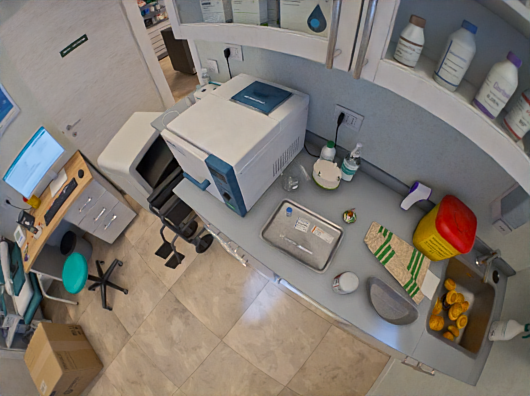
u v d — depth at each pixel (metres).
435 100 0.231
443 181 0.611
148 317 1.353
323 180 0.757
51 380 0.548
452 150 0.506
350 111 0.684
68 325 1.082
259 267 1.164
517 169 0.175
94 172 1.373
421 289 0.604
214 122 0.614
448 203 0.546
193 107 0.665
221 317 1.375
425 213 0.752
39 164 0.884
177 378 1.119
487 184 0.463
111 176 1.147
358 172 0.862
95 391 0.918
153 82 1.571
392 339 0.534
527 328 0.250
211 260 1.591
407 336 0.530
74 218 1.137
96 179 1.252
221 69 0.923
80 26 0.674
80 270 1.050
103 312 1.338
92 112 1.187
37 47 0.484
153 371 1.129
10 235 0.852
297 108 0.648
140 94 1.494
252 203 0.771
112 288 1.455
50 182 1.154
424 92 0.235
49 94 0.775
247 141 0.564
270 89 0.681
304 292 0.642
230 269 1.554
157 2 2.837
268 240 0.731
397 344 0.522
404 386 0.769
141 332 1.286
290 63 0.681
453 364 0.430
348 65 0.288
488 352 0.400
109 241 1.560
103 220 1.413
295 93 0.675
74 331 1.098
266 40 0.338
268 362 1.204
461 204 0.540
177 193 0.846
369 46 0.238
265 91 0.675
